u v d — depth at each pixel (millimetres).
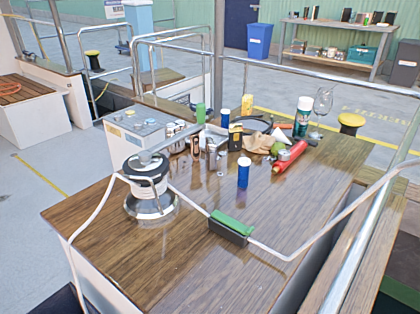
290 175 1072
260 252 774
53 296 898
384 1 4544
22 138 2758
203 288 683
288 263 744
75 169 2515
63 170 2501
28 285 1574
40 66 3082
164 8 7396
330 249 1710
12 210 2073
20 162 2603
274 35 5904
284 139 1257
